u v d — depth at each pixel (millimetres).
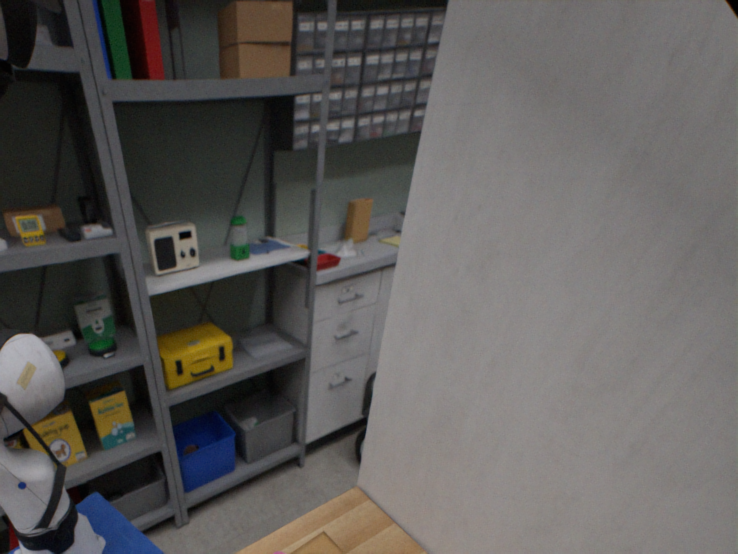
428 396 499
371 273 1861
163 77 1170
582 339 341
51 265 1477
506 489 443
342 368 2092
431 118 397
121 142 1412
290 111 1542
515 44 329
